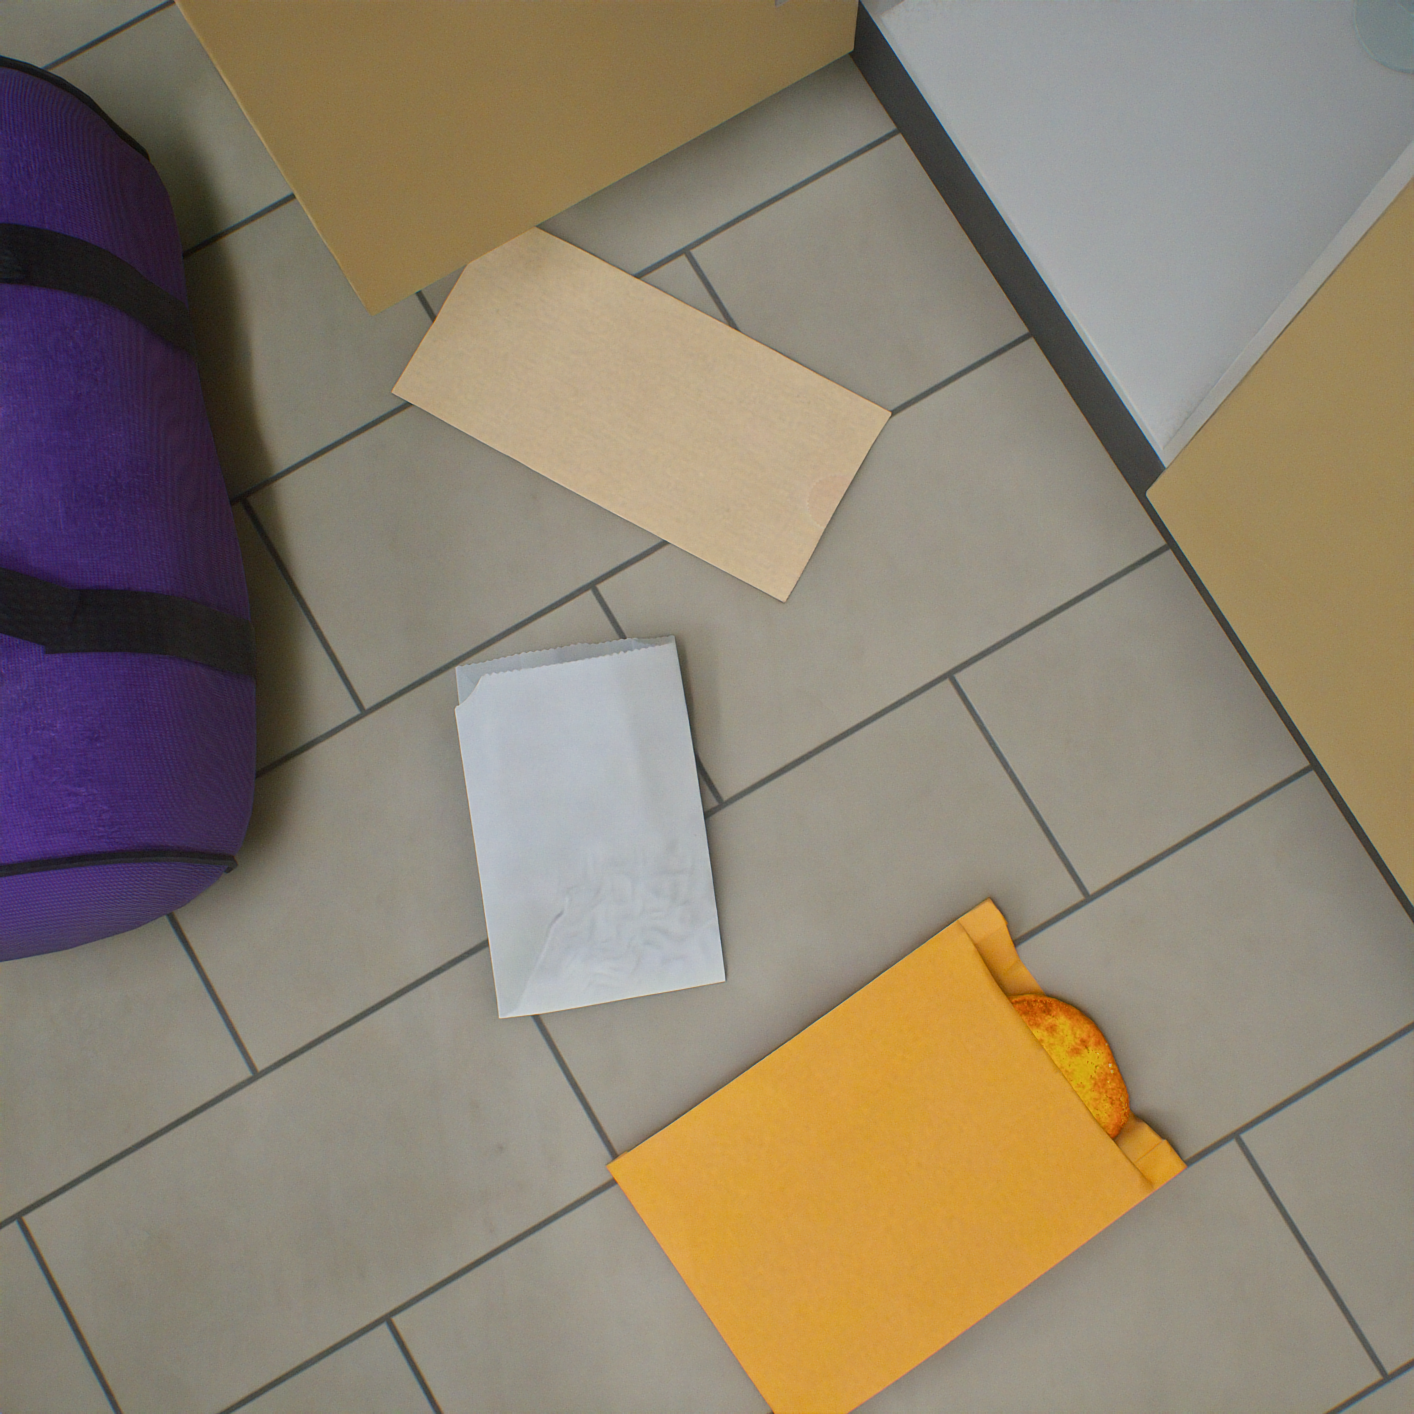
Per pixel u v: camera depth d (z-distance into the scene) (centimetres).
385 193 79.4
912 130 99.9
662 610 98.1
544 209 89.4
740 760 96.8
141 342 85.5
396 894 96.0
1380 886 95.3
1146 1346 91.9
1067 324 93.9
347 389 100.3
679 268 101.1
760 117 102.4
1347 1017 94.2
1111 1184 90.8
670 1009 94.8
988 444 99.3
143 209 89.5
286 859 96.4
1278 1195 92.9
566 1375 92.1
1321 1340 91.8
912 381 99.9
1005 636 97.6
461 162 80.5
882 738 96.9
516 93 77.5
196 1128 94.3
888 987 92.4
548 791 93.2
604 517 99.0
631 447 99.2
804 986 94.9
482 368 100.0
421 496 99.3
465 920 95.7
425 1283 92.9
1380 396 60.7
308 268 101.5
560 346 100.1
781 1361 90.7
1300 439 68.3
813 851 96.0
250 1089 94.5
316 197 76.5
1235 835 95.8
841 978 94.9
